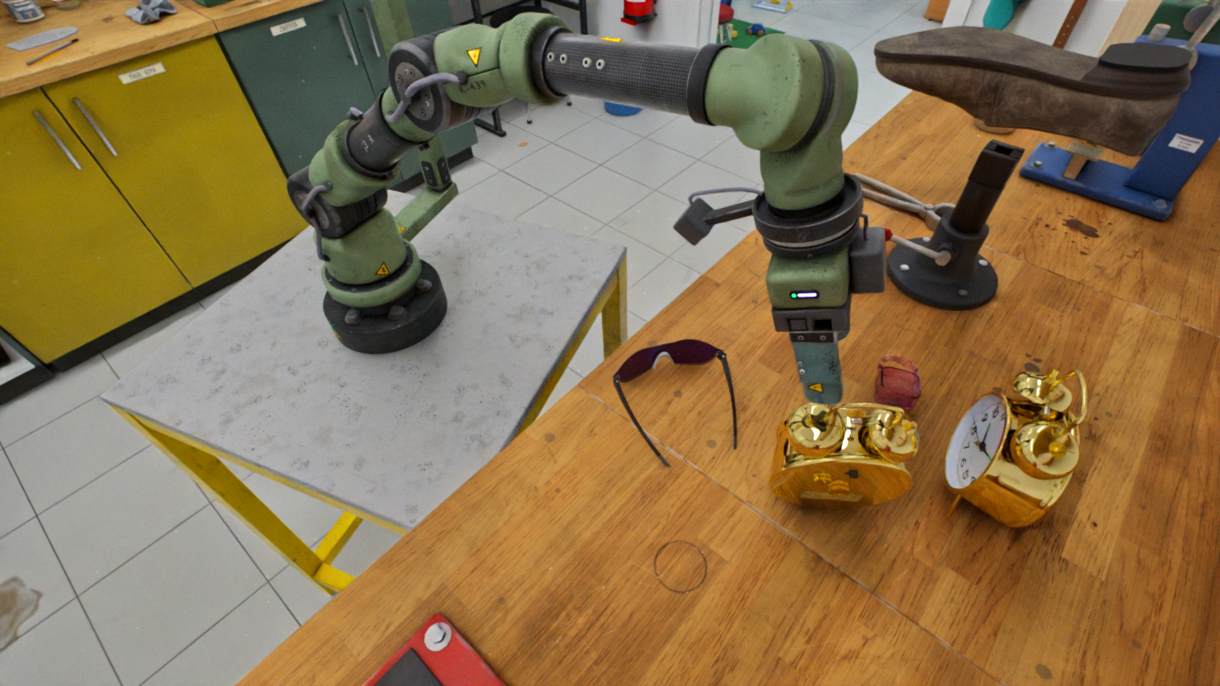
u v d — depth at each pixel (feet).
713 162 9.004
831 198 1.180
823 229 1.177
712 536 1.941
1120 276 2.762
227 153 6.377
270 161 6.757
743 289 2.748
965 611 1.769
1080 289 2.707
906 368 2.409
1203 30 2.588
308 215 2.302
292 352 2.768
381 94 1.831
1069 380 2.353
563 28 1.351
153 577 4.837
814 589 1.820
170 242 6.370
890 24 12.630
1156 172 3.014
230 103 6.172
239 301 3.013
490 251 3.252
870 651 1.700
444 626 1.713
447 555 1.914
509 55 1.345
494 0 9.891
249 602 4.688
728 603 1.797
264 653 4.433
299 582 4.789
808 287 1.225
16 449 5.705
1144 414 2.236
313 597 4.706
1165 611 1.759
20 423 5.914
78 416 5.960
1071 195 3.211
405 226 2.939
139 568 4.890
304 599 4.697
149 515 5.212
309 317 2.925
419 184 8.707
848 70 1.046
